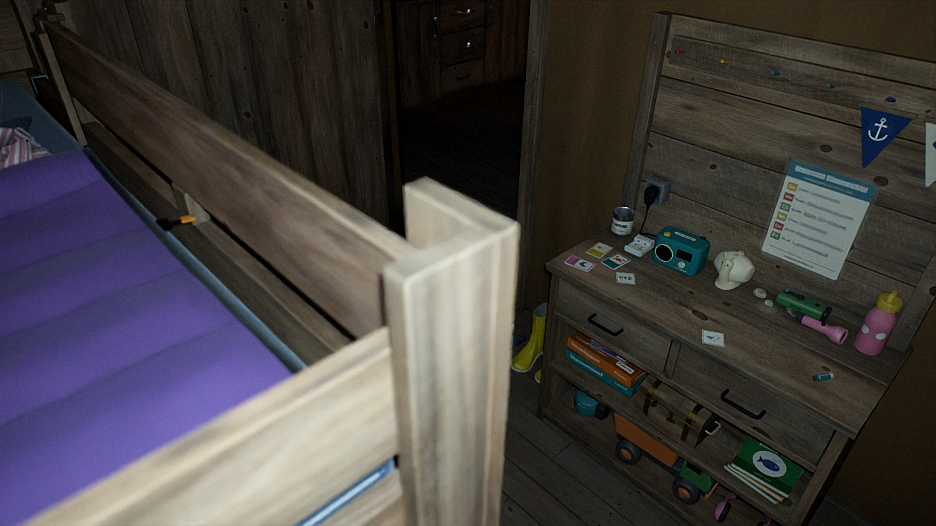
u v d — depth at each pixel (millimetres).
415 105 4875
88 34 2058
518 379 2484
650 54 1781
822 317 1668
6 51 1824
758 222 1764
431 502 636
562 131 2274
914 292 1506
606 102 2084
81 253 920
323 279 756
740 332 1642
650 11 1842
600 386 2045
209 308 818
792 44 1519
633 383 1969
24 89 1757
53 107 1730
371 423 556
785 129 1610
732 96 1680
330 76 2768
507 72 5460
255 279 965
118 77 1098
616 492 2049
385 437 581
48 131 1471
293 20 2536
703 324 1668
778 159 1653
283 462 495
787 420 1507
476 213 551
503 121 4878
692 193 1887
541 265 2664
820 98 1501
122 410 659
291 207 743
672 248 1853
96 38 2079
